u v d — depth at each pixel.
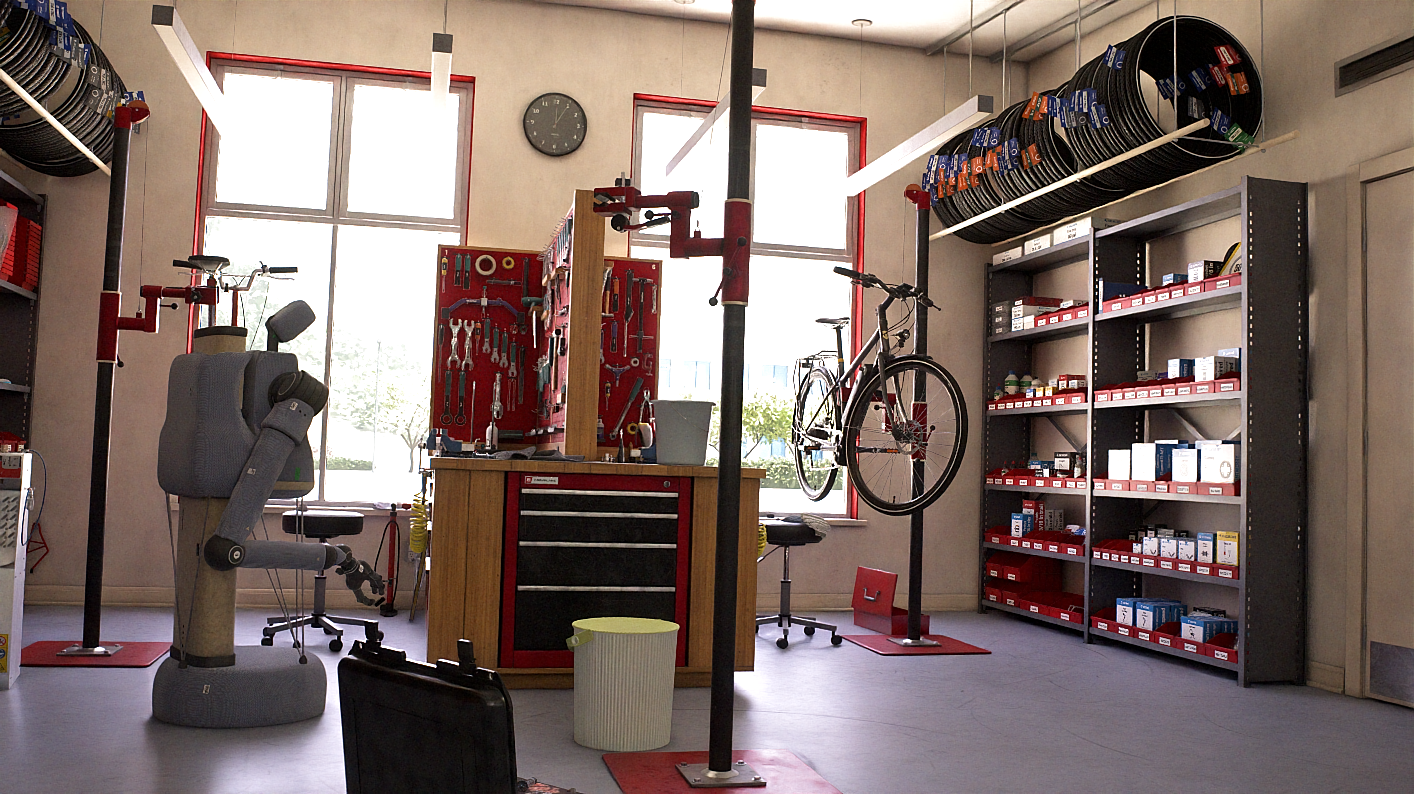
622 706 3.528
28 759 3.138
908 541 7.323
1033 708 4.356
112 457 6.265
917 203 5.973
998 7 6.546
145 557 6.279
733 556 3.247
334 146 6.724
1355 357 4.798
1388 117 4.690
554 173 6.914
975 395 7.481
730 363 3.273
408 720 2.154
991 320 7.391
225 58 6.581
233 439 3.663
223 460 3.637
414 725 2.142
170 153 6.412
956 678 4.954
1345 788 3.284
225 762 3.216
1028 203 6.253
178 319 6.381
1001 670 5.184
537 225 6.875
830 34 7.314
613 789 3.113
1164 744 3.807
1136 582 6.176
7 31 5.585
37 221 6.163
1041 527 6.874
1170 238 6.109
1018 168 6.133
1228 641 5.187
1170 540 5.465
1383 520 4.636
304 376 3.759
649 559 4.520
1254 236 5.031
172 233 6.395
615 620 3.786
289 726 3.676
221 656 3.679
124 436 6.285
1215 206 5.496
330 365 6.657
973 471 7.452
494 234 6.813
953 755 3.600
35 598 6.125
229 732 3.561
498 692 2.028
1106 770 3.454
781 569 7.120
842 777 3.308
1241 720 4.210
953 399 4.927
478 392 6.588
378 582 4.225
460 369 6.571
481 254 6.695
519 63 6.897
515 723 3.851
